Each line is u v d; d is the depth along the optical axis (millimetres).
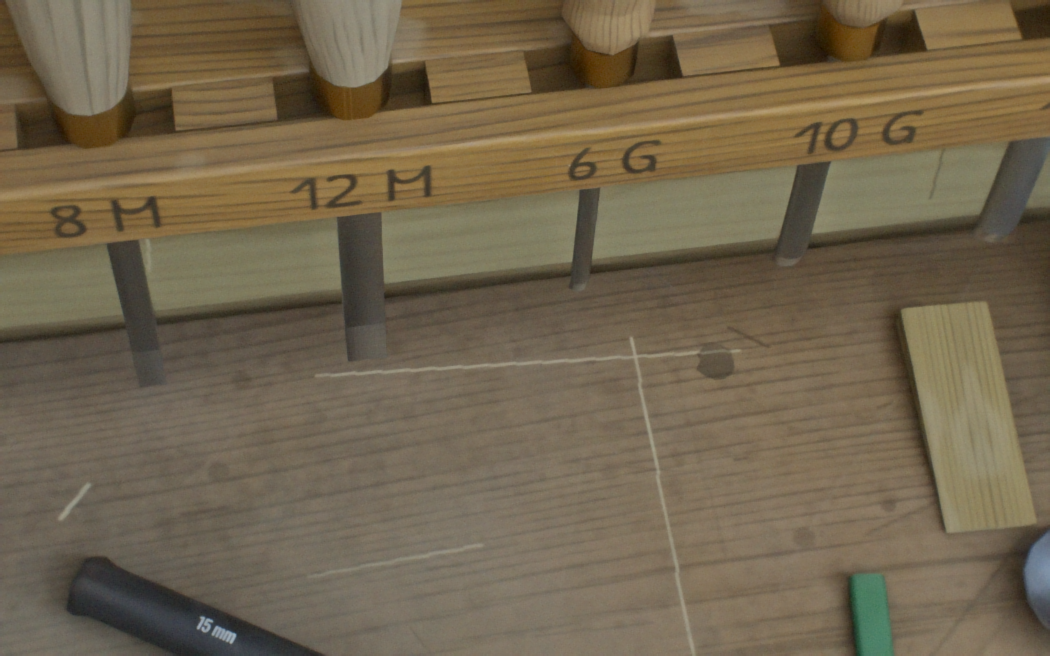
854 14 563
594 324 807
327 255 749
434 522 764
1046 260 827
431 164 570
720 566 759
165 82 573
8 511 761
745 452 782
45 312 753
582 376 795
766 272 821
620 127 571
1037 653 746
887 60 584
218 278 751
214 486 768
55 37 515
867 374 800
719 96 576
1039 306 817
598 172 586
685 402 791
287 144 564
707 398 792
